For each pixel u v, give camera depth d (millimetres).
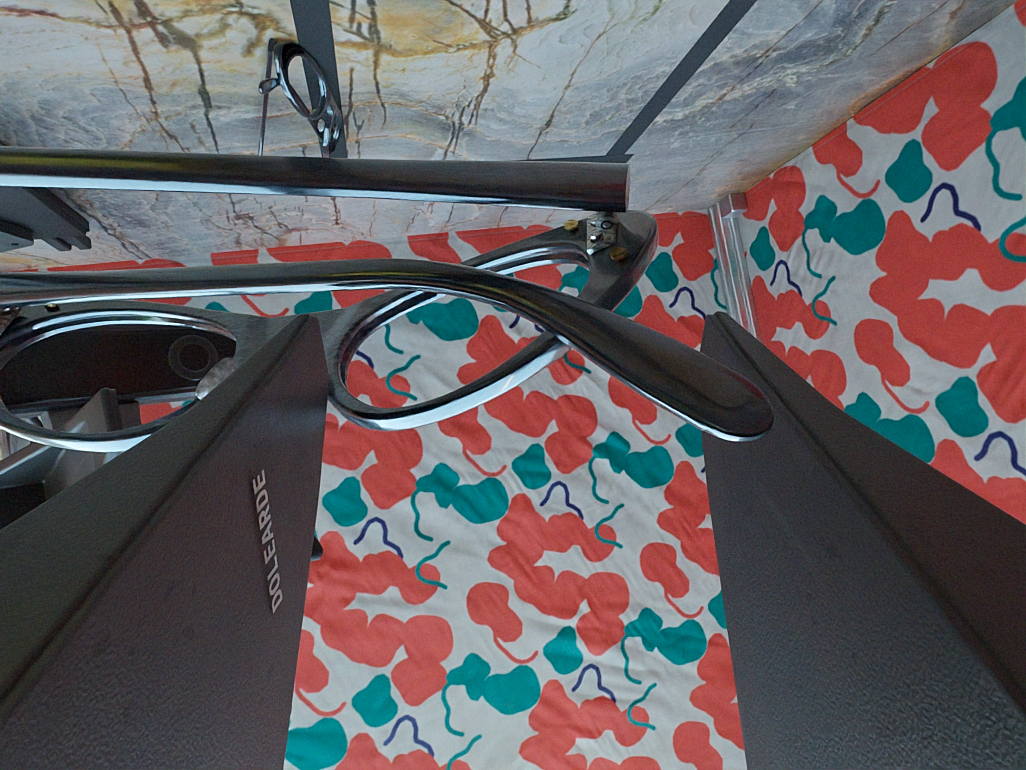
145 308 127
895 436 696
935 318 626
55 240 582
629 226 92
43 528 52
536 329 853
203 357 242
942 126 589
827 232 749
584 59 488
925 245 625
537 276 862
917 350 652
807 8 471
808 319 803
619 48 481
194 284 98
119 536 51
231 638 67
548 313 80
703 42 492
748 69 547
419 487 792
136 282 102
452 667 777
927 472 58
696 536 873
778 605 71
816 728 63
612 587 836
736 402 67
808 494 63
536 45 460
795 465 66
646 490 864
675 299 908
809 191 767
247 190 76
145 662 52
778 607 71
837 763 60
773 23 483
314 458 90
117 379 222
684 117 619
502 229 858
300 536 85
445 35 430
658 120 616
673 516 869
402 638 767
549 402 846
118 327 225
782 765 71
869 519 53
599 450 854
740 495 80
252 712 72
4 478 174
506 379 85
